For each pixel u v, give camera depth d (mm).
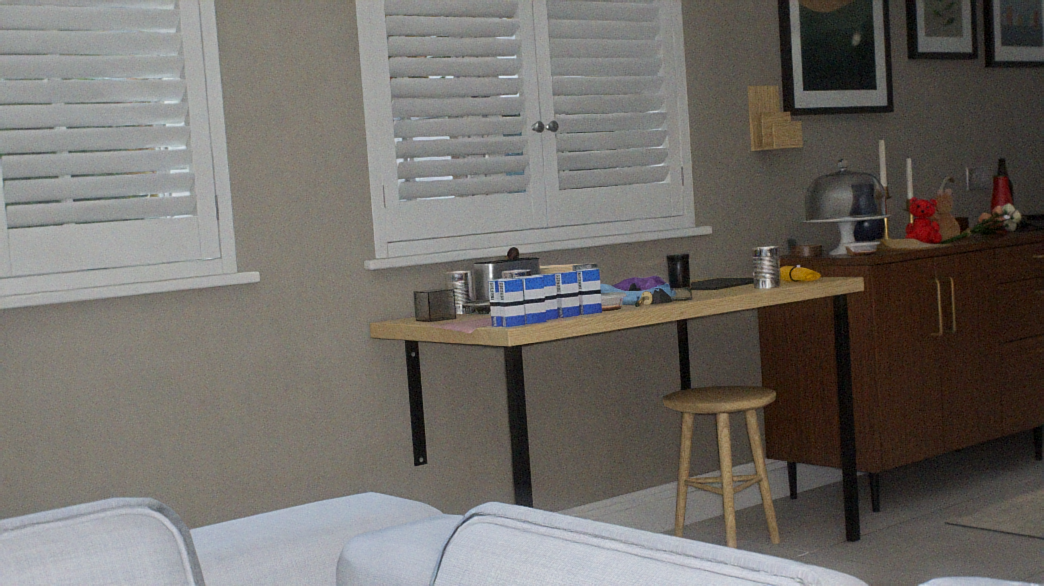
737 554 920
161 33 3340
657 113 4367
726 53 4559
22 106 3136
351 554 1410
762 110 4652
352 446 3686
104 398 3264
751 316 4646
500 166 4004
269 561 1402
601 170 4223
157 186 3360
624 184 4335
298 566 1416
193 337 3402
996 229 4901
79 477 3229
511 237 4013
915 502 4522
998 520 4200
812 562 3912
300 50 3578
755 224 4654
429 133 3862
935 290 4509
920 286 4459
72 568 1162
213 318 3434
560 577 1000
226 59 3449
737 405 3889
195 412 3407
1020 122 5628
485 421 3960
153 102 3614
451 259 3837
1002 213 4888
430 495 3844
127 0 3312
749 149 4632
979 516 4263
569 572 999
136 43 3317
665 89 4395
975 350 4651
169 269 3362
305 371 3596
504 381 4001
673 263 3673
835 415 4438
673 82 4417
